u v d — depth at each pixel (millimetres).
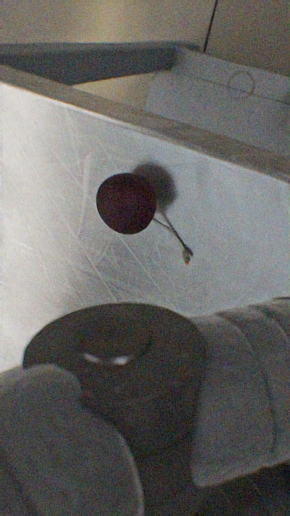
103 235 199
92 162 184
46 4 1083
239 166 157
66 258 216
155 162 171
